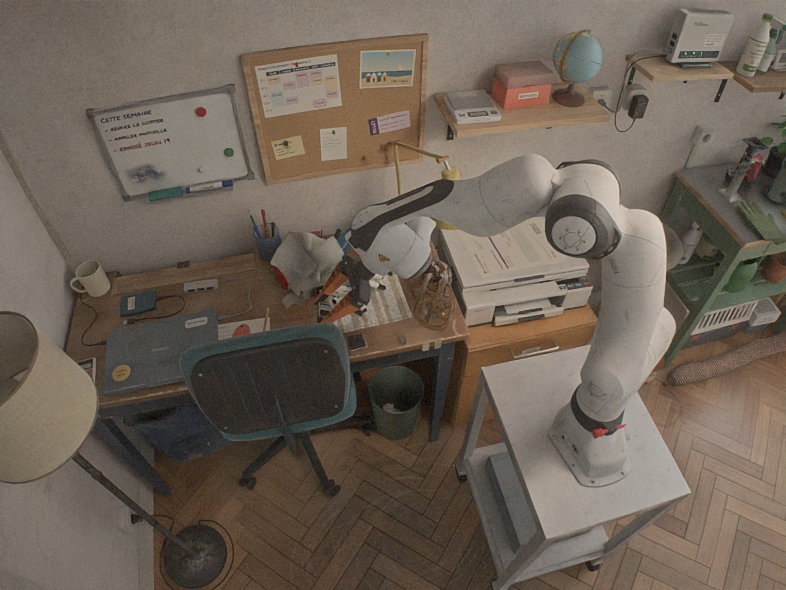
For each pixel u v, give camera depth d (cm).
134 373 131.5
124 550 150.4
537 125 133.7
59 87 114.6
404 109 143.2
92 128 124.9
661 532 173.9
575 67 128.3
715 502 180.1
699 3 137.6
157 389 130.8
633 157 179.3
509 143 162.3
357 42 125.0
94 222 145.8
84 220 144.4
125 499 122.8
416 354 149.7
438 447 198.5
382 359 147.0
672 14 138.9
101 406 127.9
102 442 154.2
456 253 163.3
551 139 164.9
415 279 156.7
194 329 141.4
